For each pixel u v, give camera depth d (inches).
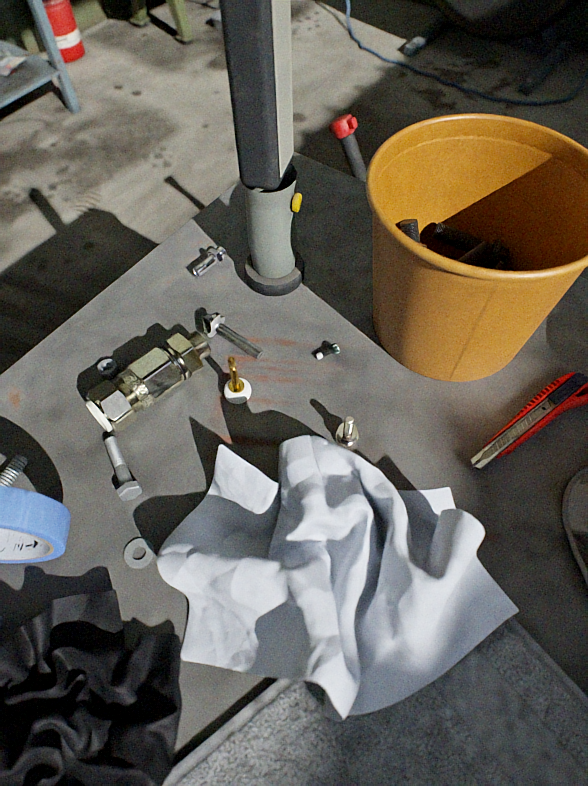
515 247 19.15
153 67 94.30
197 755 12.70
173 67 94.04
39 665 13.11
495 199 18.55
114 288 21.12
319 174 24.67
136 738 12.12
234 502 15.68
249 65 13.58
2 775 11.25
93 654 13.11
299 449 14.08
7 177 78.24
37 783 11.70
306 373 18.77
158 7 107.04
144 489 16.58
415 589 12.30
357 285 20.93
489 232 19.52
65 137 83.43
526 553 15.29
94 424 17.85
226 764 12.60
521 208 18.19
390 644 12.89
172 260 21.88
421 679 13.02
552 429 17.39
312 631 11.74
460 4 84.98
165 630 14.40
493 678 13.44
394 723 12.97
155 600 14.82
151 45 98.57
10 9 90.34
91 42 99.91
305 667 11.36
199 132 83.24
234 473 15.27
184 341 17.73
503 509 16.00
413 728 12.91
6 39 92.22
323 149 80.18
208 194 75.13
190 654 13.97
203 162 79.10
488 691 13.29
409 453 17.05
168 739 12.39
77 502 16.40
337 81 90.41
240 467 15.14
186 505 16.28
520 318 15.12
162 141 82.06
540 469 16.66
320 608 12.01
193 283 21.17
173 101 88.18
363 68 92.54
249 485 15.04
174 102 88.01
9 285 66.63
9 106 88.71
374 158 15.54
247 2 12.35
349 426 16.43
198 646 14.01
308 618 11.93
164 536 15.78
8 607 14.78
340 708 11.63
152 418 17.93
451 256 19.85
